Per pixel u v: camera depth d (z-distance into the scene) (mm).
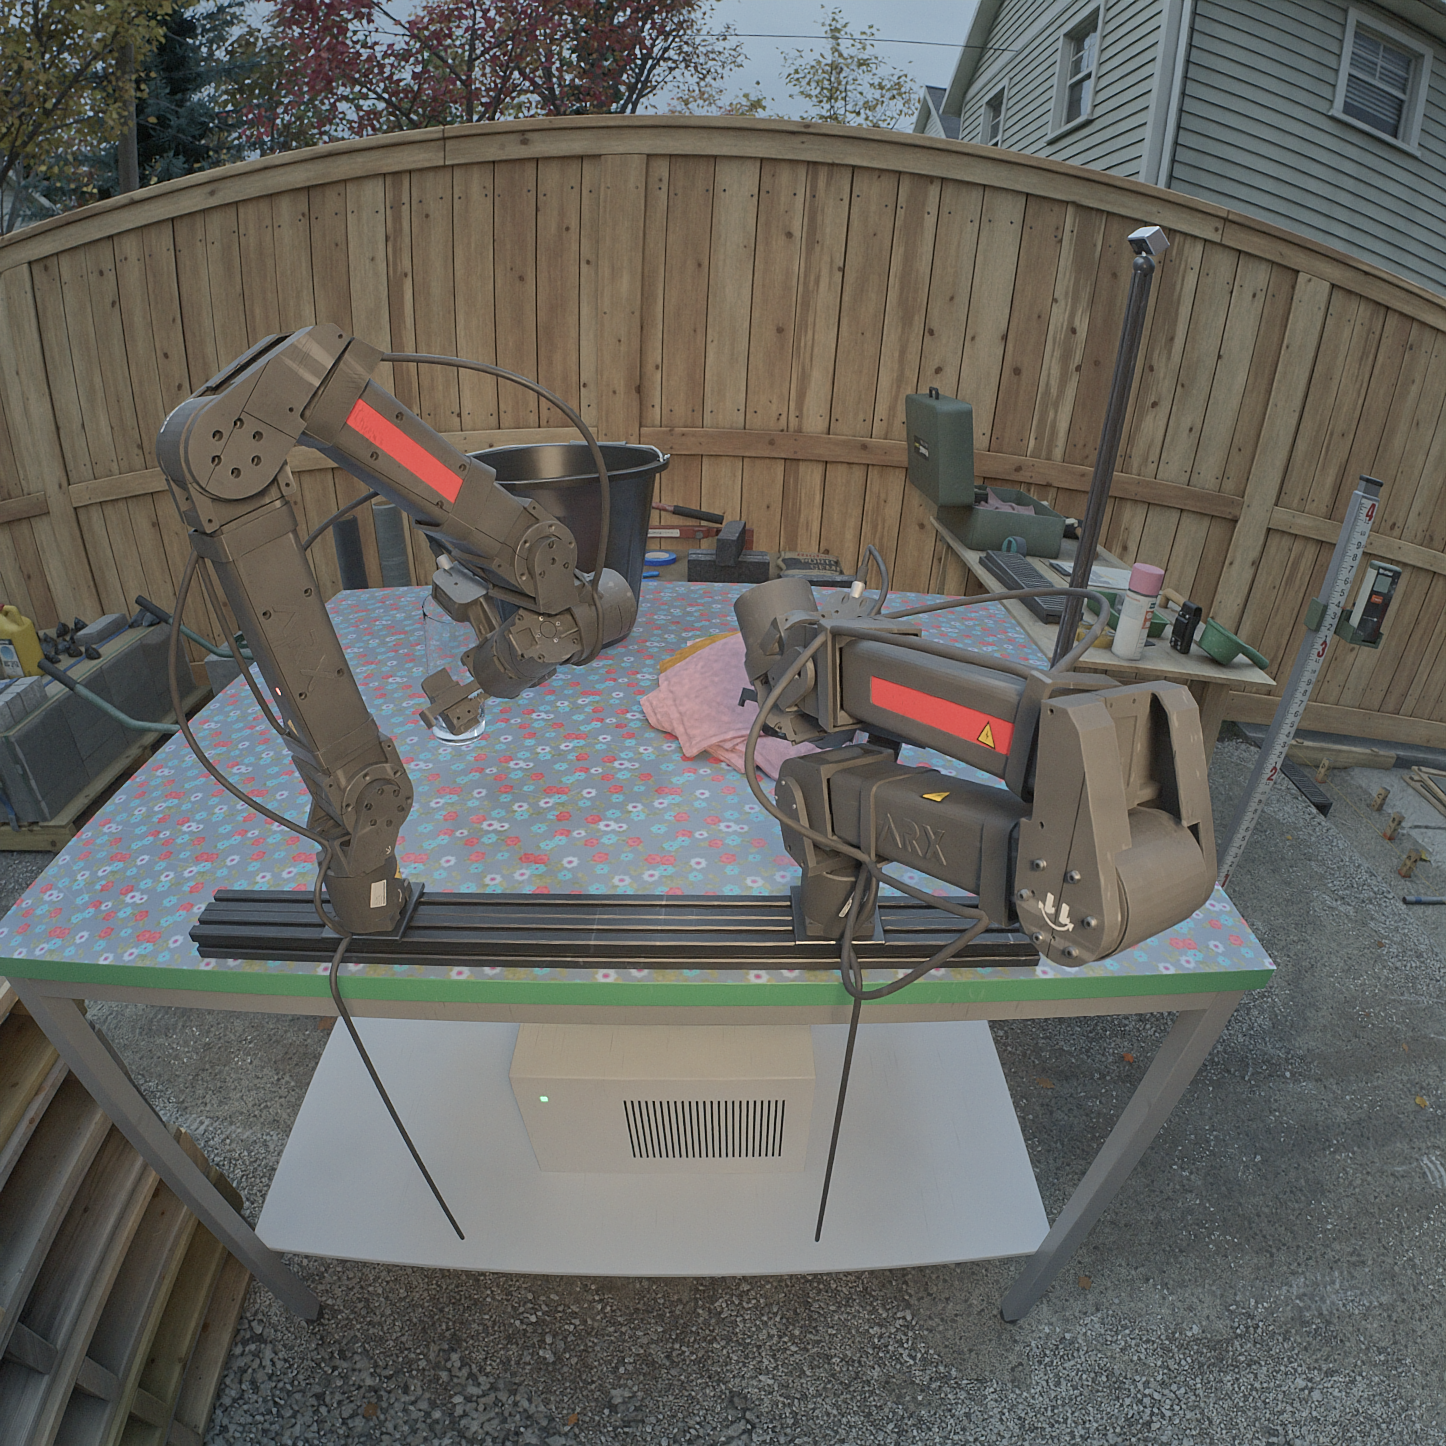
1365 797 3155
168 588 2437
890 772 507
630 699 977
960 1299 1255
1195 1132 1564
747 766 449
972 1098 1333
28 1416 548
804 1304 1227
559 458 1113
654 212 1931
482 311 2056
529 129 1692
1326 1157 1515
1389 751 3366
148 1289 820
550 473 1121
